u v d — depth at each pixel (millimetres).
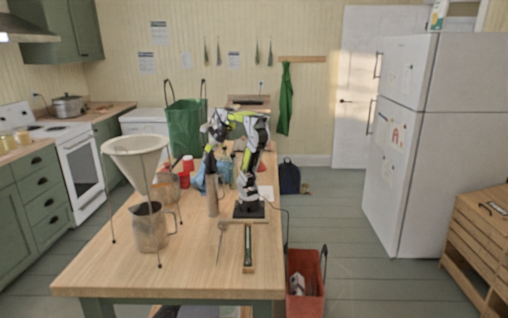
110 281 950
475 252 1873
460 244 2000
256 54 3607
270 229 1213
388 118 2340
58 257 2387
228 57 3675
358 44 3485
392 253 2302
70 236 2647
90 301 1017
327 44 3600
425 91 1859
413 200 2134
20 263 2087
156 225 1057
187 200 1441
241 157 1986
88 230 2731
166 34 3595
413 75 1939
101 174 3075
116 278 962
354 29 3428
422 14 3350
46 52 2807
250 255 1052
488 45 1757
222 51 3652
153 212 1152
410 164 2036
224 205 1395
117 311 1901
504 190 1931
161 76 3774
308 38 3580
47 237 2351
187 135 1855
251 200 1257
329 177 3798
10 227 2014
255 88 3805
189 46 3641
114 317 1120
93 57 3429
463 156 2007
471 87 1845
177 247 1107
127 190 3478
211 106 3899
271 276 967
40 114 3034
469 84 1838
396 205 2190
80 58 3193
